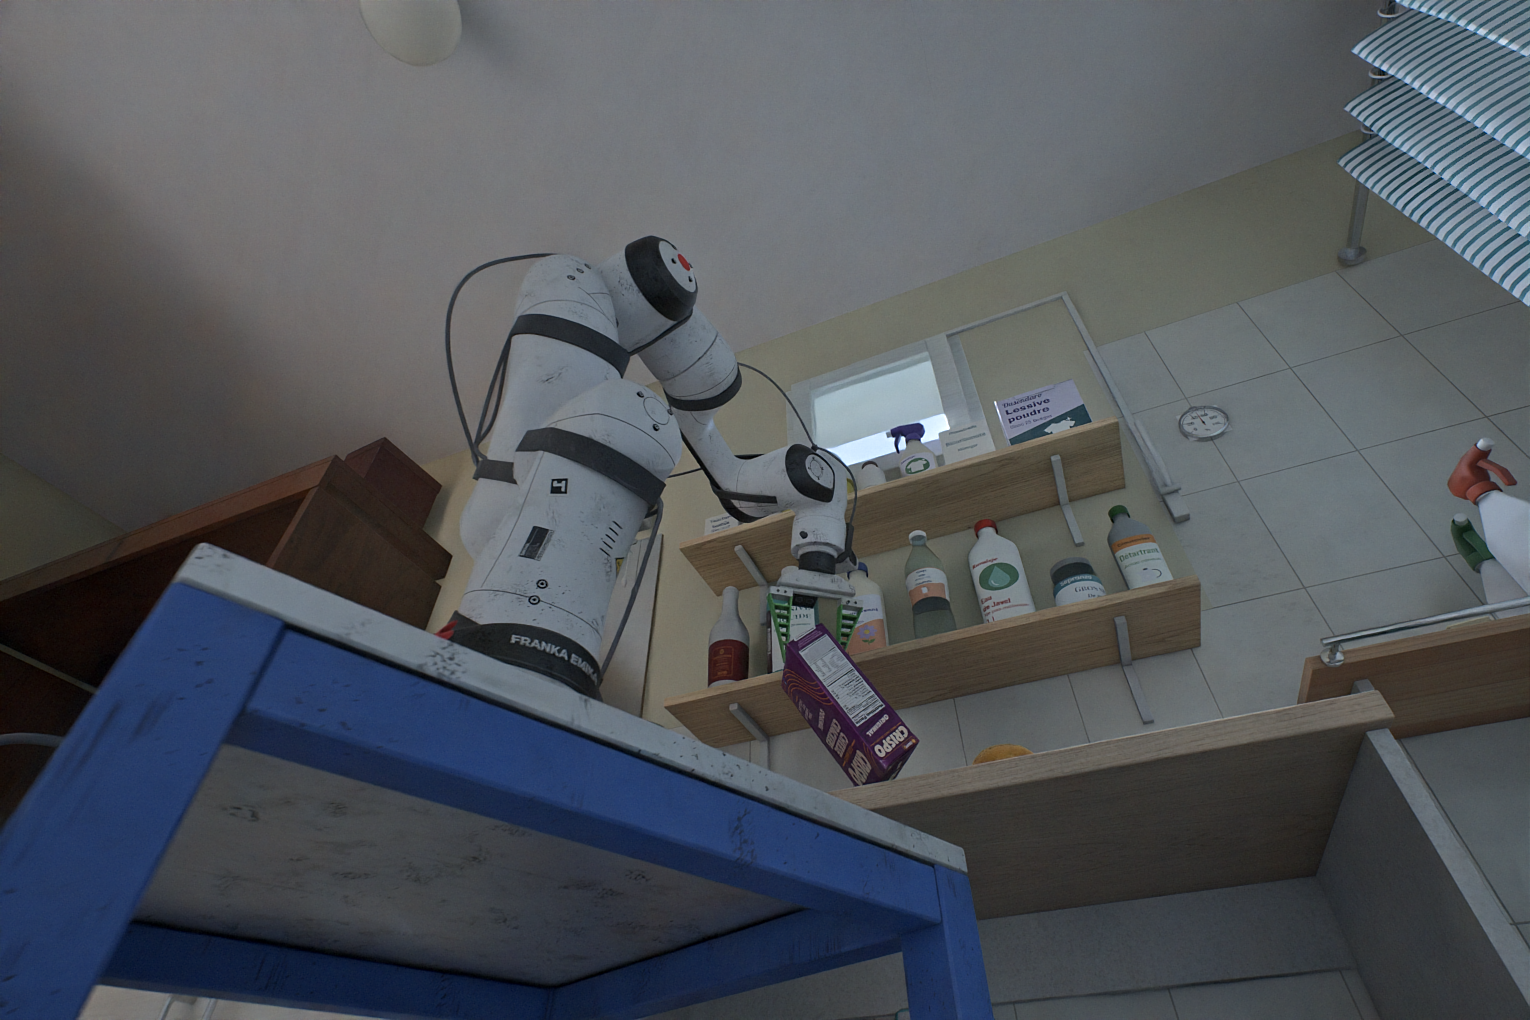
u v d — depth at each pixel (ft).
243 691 0.759
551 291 2.520
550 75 5.893
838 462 4.108
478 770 0.896
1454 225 4.059
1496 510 3.253
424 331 7.549
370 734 0.830
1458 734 3.384
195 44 5.688
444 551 7.272
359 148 6.260
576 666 1.732
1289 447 4.642
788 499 3.808
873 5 5.600
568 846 1.337
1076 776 2.407
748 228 6.839
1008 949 3.444
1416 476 4.219
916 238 6.944
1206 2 5.632
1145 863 3.030
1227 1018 3.068
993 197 6.679
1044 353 6.025
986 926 3.536
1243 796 2.555
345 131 6.161
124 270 7.003
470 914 1.614
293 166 6.354
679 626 5.628
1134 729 3.925
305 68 5.821
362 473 7.220
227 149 6.243
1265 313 5.411
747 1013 3.687
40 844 0.603
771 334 7.664
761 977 1.647
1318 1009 2.983
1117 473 4.793
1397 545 4.017
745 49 5.792
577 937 1.762
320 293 7.219
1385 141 4.615
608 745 1.058
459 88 5.947
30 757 7.704
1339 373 4.848
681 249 6.972
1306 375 4.935
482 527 2.231
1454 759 3.331
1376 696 2.210
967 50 5.830
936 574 4.510
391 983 1.852
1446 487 4.116
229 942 1.676
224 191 6.493
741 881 1.176
